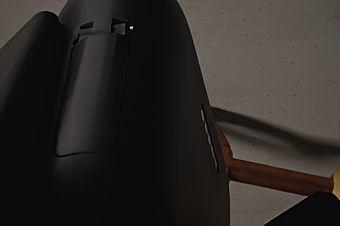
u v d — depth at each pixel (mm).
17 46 93
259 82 229
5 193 77
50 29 94
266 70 224
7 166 79
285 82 227
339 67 219
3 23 217
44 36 93
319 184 233
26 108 85
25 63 89
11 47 95
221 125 249
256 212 296
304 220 116
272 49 216
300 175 233
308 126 245
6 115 83
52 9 210
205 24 210
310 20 204
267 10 203
